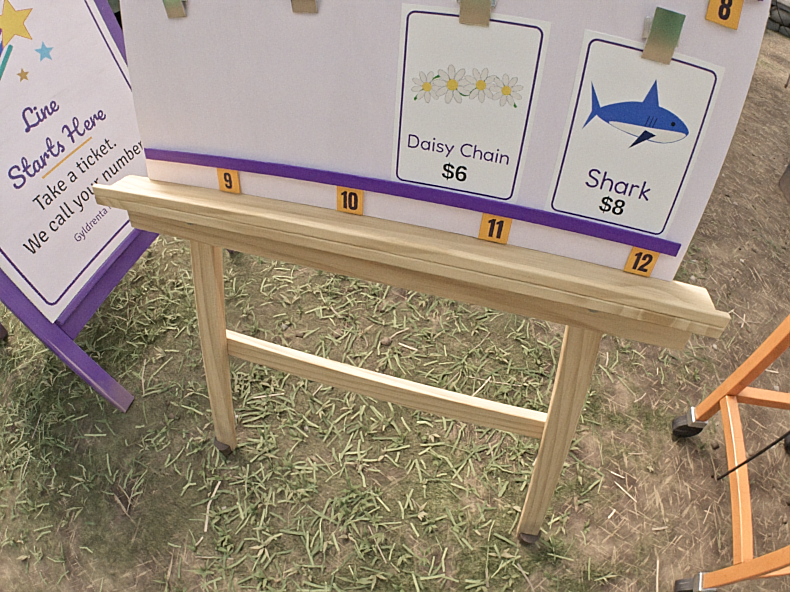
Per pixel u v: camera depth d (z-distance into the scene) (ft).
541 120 1.011
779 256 4.009
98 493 2.427
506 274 1.095
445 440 2.792
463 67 0.989
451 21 0.931
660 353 3.208
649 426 2.792
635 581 2.087
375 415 2.916
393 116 1.116
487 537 2.357
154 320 3.434
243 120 1.243
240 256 3.940
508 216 1.165
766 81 8.639
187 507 2.434
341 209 1.320
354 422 2.880
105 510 2.355
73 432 2.708
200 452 2.694
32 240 2.164
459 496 2.536
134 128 2.818
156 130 1.350
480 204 1.170
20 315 2.109
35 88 2.053
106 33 2.458
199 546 2.274
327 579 2.193
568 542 2.302
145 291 3.650
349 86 1.099
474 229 1.245
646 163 0.983
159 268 3.829
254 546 2.278
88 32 2.324
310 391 3.034
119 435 2.730
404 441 2.790
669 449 2.659
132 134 2.808
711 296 3.611
